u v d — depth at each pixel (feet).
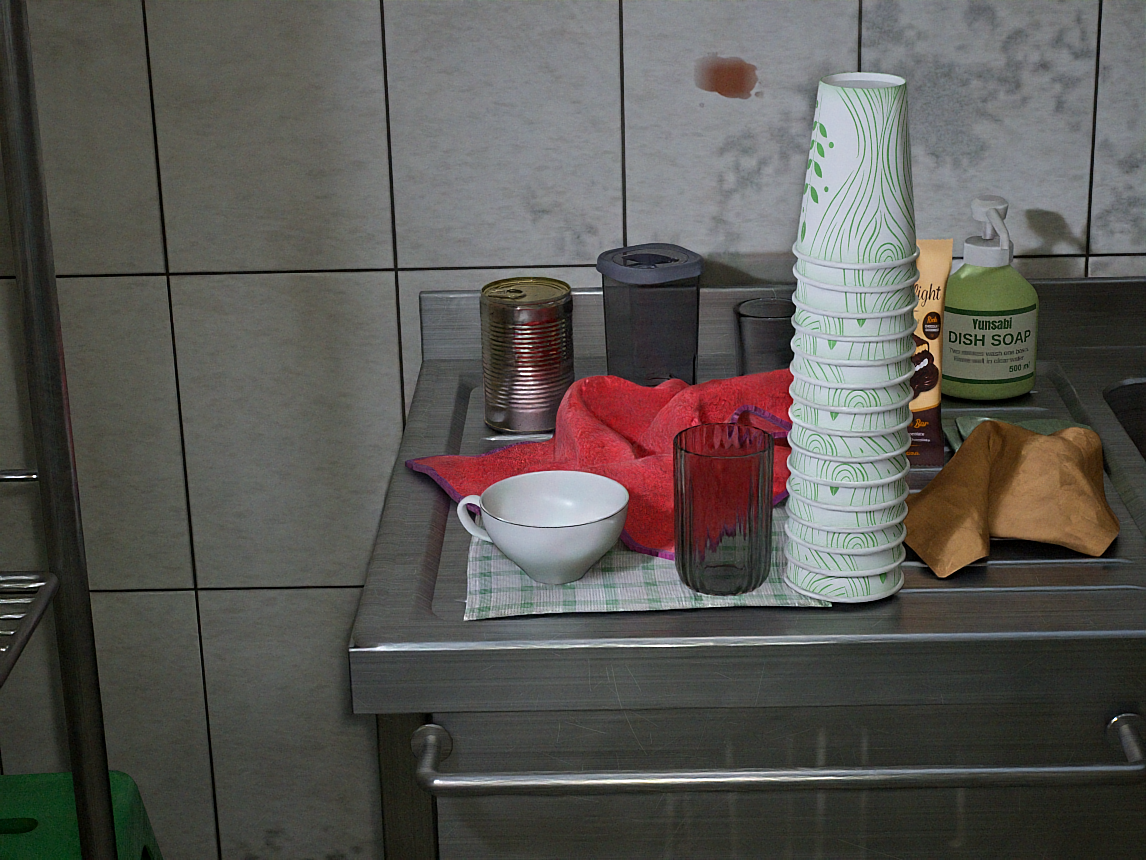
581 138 6.214
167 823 6.961
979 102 6.164
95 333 6.424
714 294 6.298
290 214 6.297
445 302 6.316
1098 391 5.975
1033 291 5.938
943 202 6.260
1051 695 4.580
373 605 4.748
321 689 6.798
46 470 4.279
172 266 6.352
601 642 4.559
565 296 5.749
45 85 6.183
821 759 4.659
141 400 6.491
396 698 4.602
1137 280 6.271
